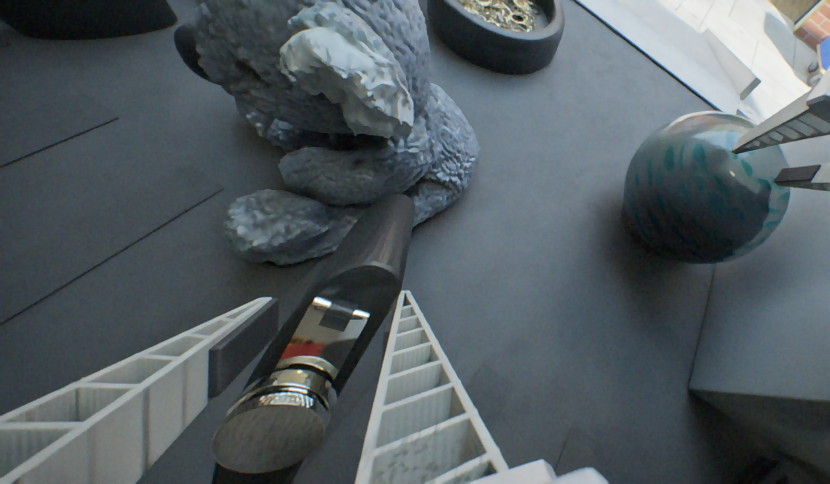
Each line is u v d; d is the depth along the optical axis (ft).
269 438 0.250
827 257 0.831
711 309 1.106
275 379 0.269
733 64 2.610
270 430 0.249
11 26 0.721
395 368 0.232
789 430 0.830
